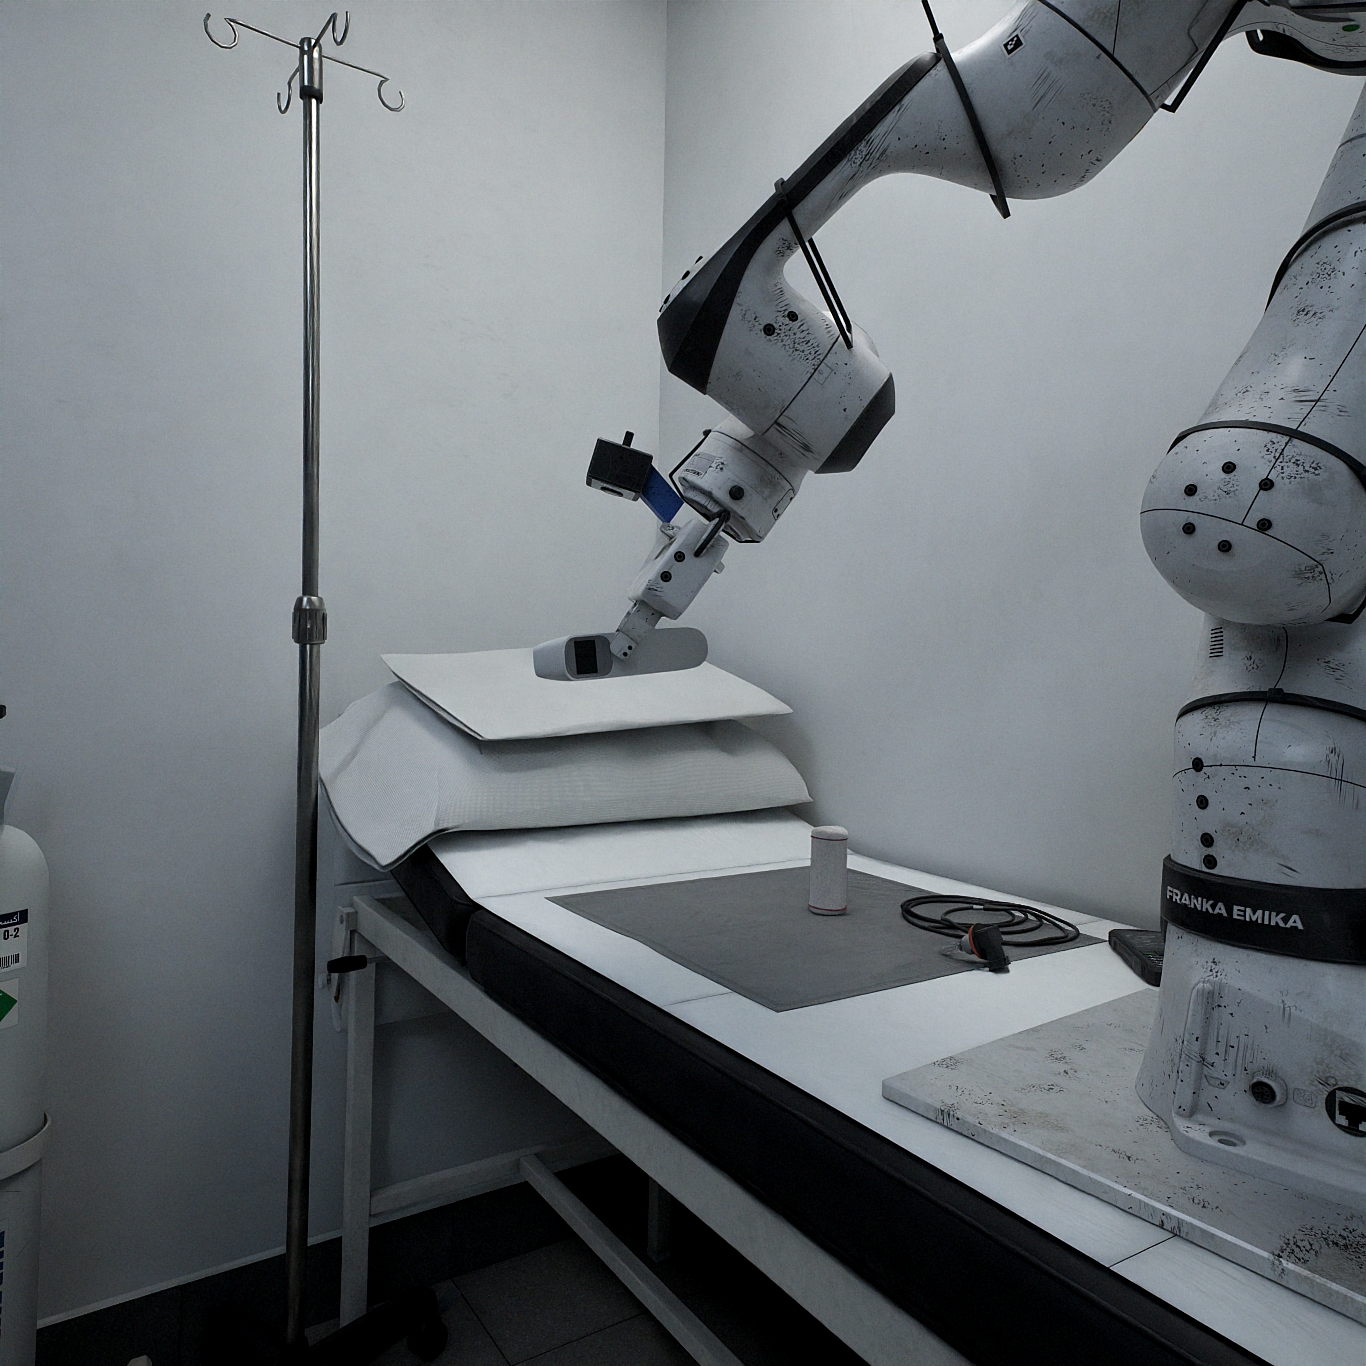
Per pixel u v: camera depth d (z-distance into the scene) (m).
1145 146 1.087
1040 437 1.190
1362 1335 0.432
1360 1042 0.524
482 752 1.246
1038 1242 0.495
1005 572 1.229
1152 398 1.076
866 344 0.818
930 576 1.328
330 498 1.572
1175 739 0.620
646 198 1.854
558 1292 1.684
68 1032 1.412
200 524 1.476
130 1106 1.456
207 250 1.472
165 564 1.454
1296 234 0.962
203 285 1.470
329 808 1.321
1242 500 0.501
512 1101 1.769
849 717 1.454
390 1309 1.462
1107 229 1.122
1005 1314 0.496
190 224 1.460
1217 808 0.580
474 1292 1.681
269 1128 1.556
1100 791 1.123
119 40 1.410
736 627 1.680
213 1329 1.461
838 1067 0.681
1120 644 1.103
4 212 1.346
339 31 1.561
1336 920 0.545
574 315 1.784
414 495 1.641
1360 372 0.518
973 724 1.268
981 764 1.258
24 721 1.372
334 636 1.581
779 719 1.585
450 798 1.199
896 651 1.378
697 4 1.784
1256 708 0.580
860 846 1.434
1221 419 0.527
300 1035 1.296
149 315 1.435
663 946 0.943
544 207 1.747
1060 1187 0.537
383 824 1.214
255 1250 1.553
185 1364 1.502
